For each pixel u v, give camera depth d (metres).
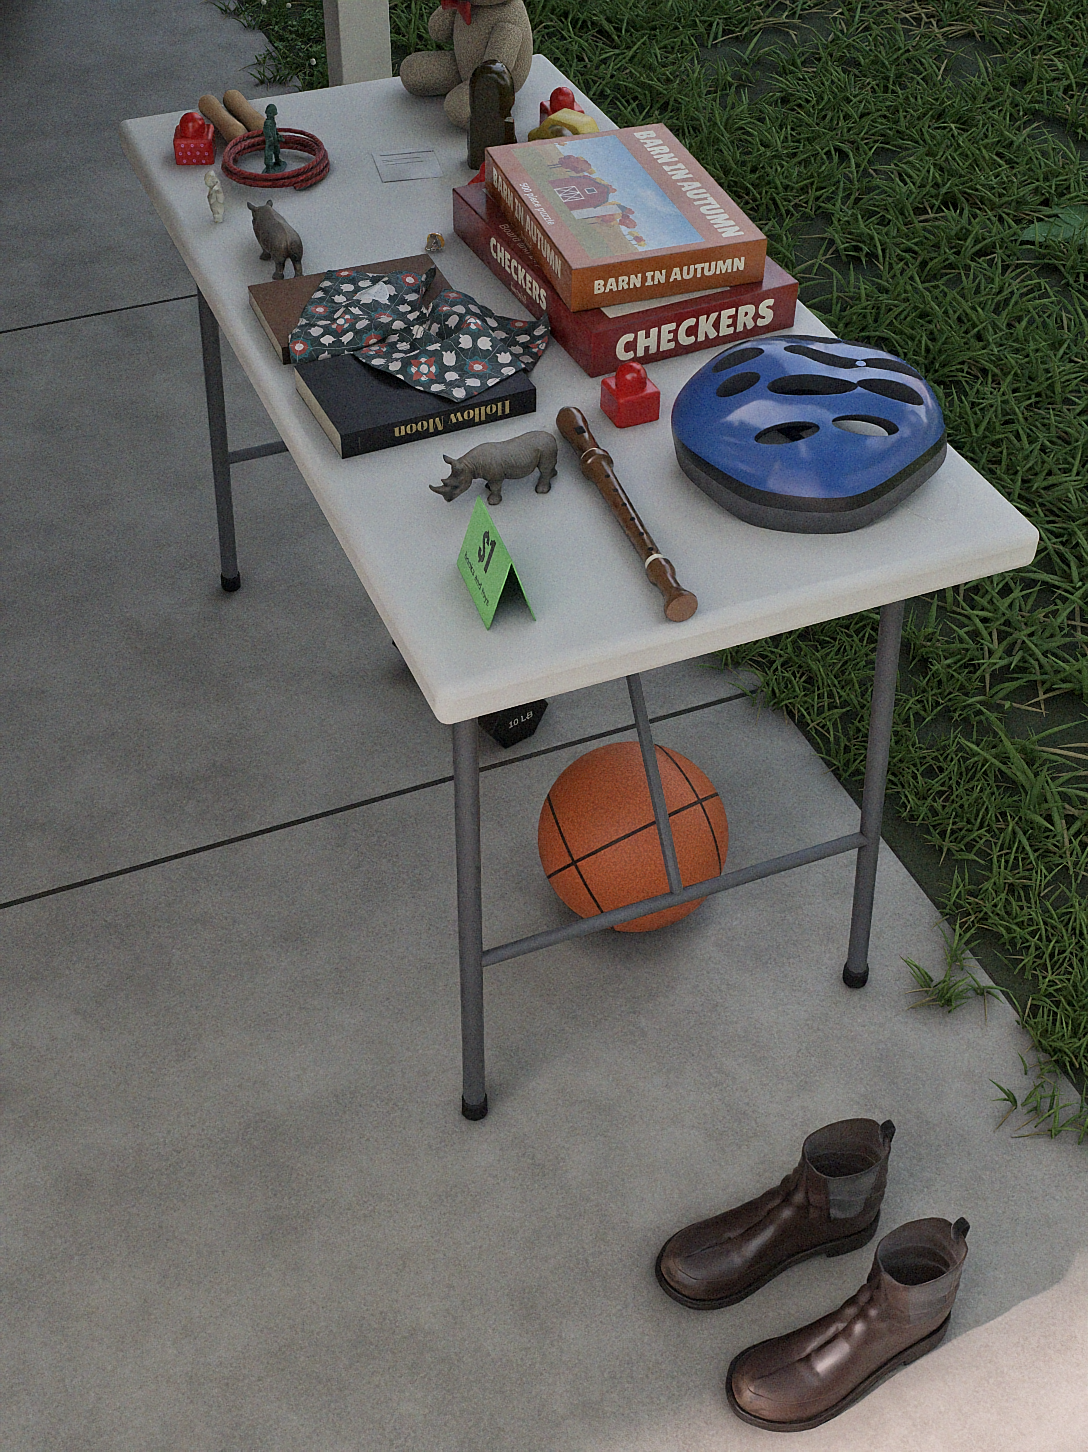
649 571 1.559
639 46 4.286
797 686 2.545
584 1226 1.930
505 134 2.146
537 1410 1.775
